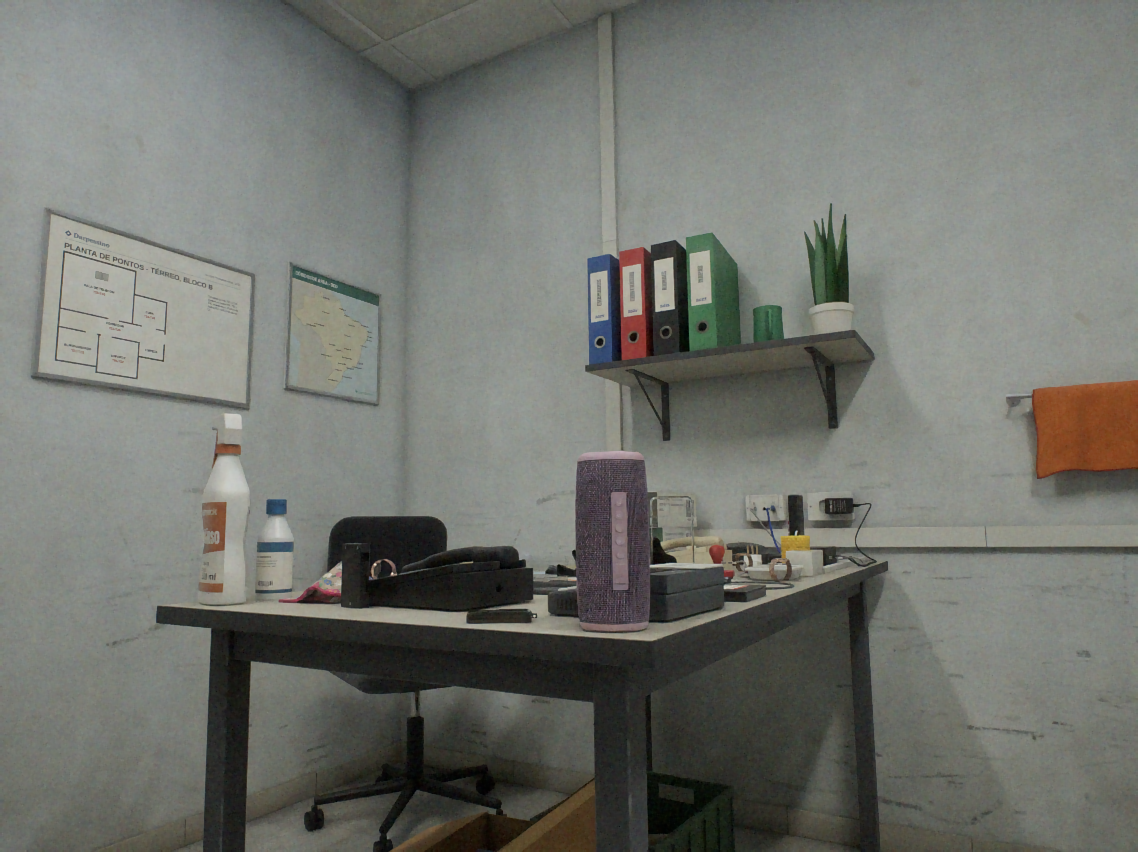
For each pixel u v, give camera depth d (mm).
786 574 1325
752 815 2098
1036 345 1880
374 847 1921
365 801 2342
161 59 2138
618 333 2197
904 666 1954
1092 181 1855
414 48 2800
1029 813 1784
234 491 1056
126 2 2058
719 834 1772
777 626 1234
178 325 2117
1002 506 1881
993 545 1865
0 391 1729
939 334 1995
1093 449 1751
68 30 1918
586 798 1224
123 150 2023
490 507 2664
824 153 2200
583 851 1217
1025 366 1888
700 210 2379
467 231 2850
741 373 2235
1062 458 1759
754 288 2264
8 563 1716
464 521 2715
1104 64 1866
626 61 2575
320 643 962
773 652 2125
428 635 803
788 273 2217
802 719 2067
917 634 1947
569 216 2625
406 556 2518
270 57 2475
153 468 2032
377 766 2636
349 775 2525
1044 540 1812
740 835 2048
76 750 1809
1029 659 1818
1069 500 1812
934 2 2087
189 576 2098
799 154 2237
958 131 2023
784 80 2284
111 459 1937
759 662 2141
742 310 2276
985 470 1909
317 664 961
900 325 2047
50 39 1878
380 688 1987
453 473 2762
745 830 2081
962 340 1966
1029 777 1792
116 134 2010
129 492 1971
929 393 1993
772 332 1957
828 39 2228
